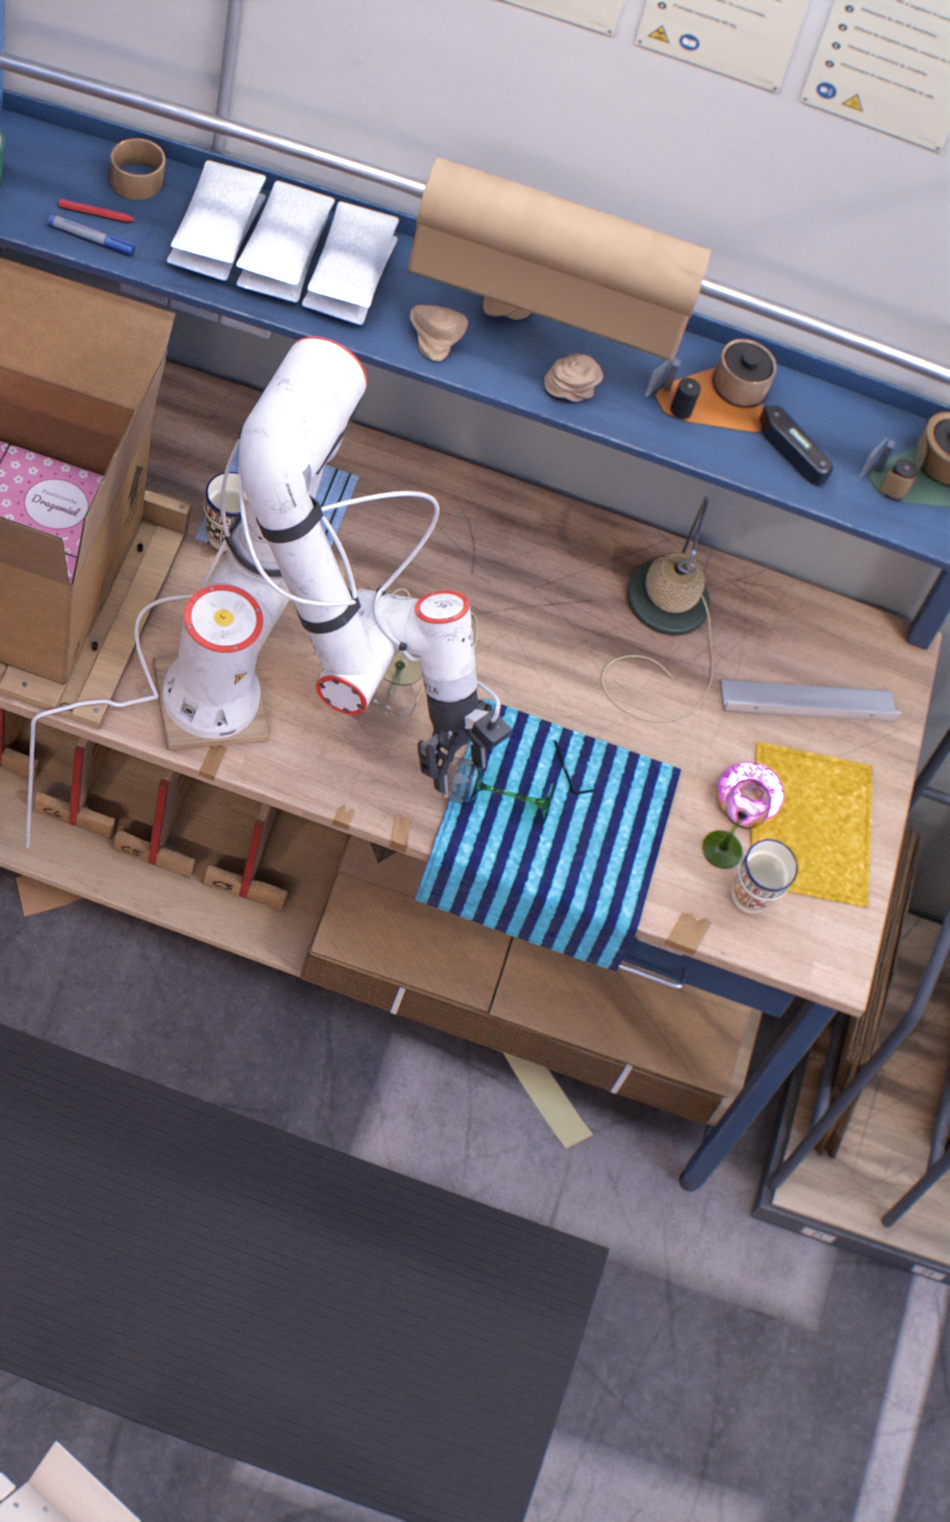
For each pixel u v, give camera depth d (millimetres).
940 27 2769
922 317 3185
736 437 3254
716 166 3126
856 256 3148
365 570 3692
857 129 2967
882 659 3641
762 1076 3662
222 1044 4228
